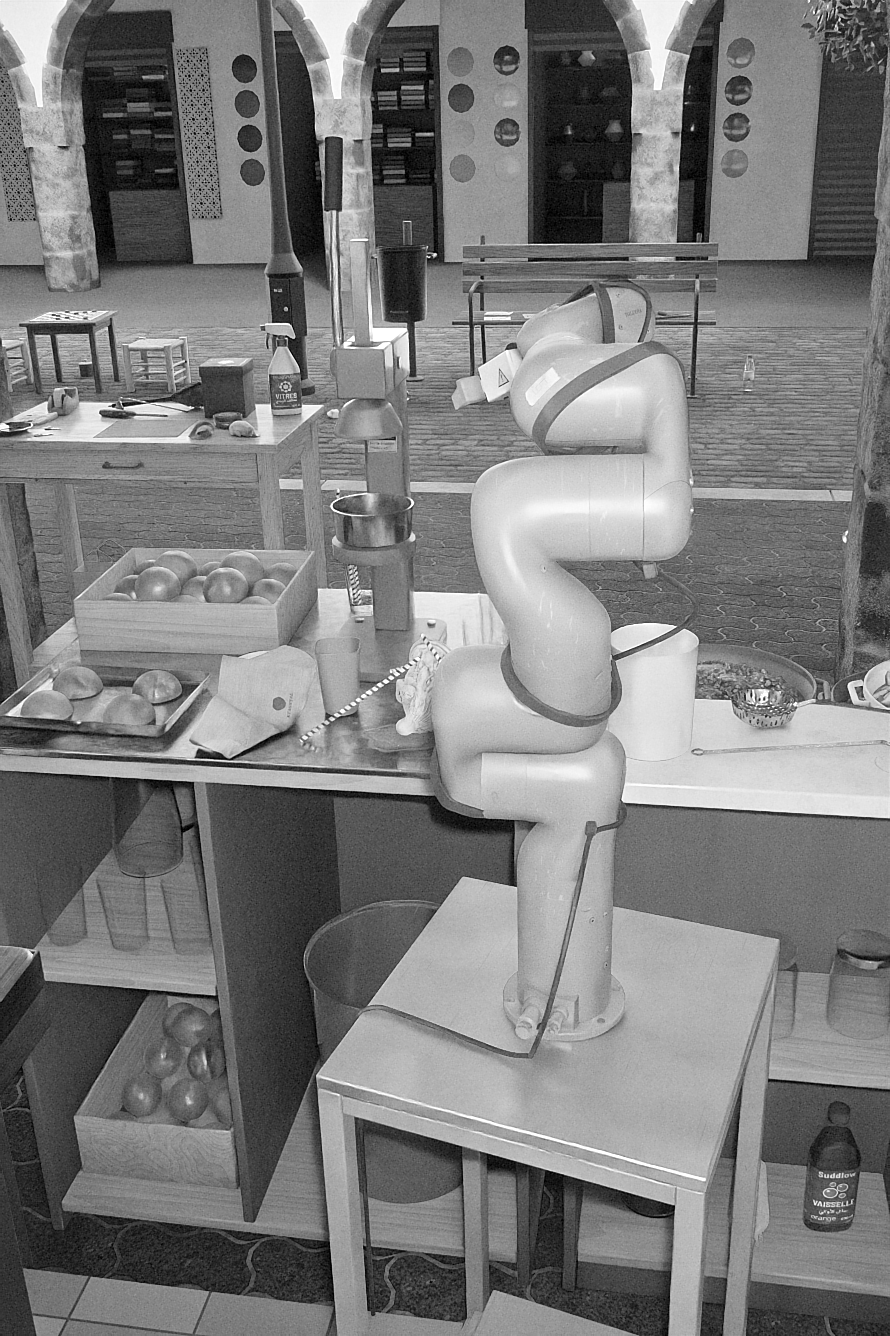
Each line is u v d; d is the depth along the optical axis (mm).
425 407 7993
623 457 1039
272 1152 2183
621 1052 1288
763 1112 1529
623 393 1070
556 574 1055
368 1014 1351
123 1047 2344
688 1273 1182
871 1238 2020
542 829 1272
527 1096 1234
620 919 1496
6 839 1926
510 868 2485
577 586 1069
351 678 1833
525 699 1116
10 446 3665
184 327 11128
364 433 1855
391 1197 2127
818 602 4770
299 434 3843
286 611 2101
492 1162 2210
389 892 2552
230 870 1907
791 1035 1879
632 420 1078
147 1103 2292
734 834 1944
